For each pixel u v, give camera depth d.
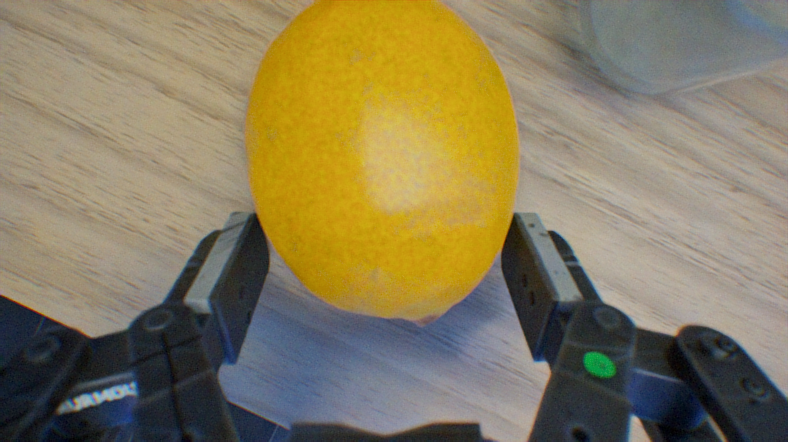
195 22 0.153
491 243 0.102
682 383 0.078
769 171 0.155
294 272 0.108
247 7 0.153
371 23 0.089
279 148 0.092
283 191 0.093
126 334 0.079
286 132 0.090
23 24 0.154
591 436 0.059
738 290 0.158
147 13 0.153
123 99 0.155
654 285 0.158
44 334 0.078
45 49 0.154
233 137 0.156
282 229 0.098
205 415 0.061
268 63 0.098
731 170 0.155
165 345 0.077
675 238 0.157
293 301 0.160
